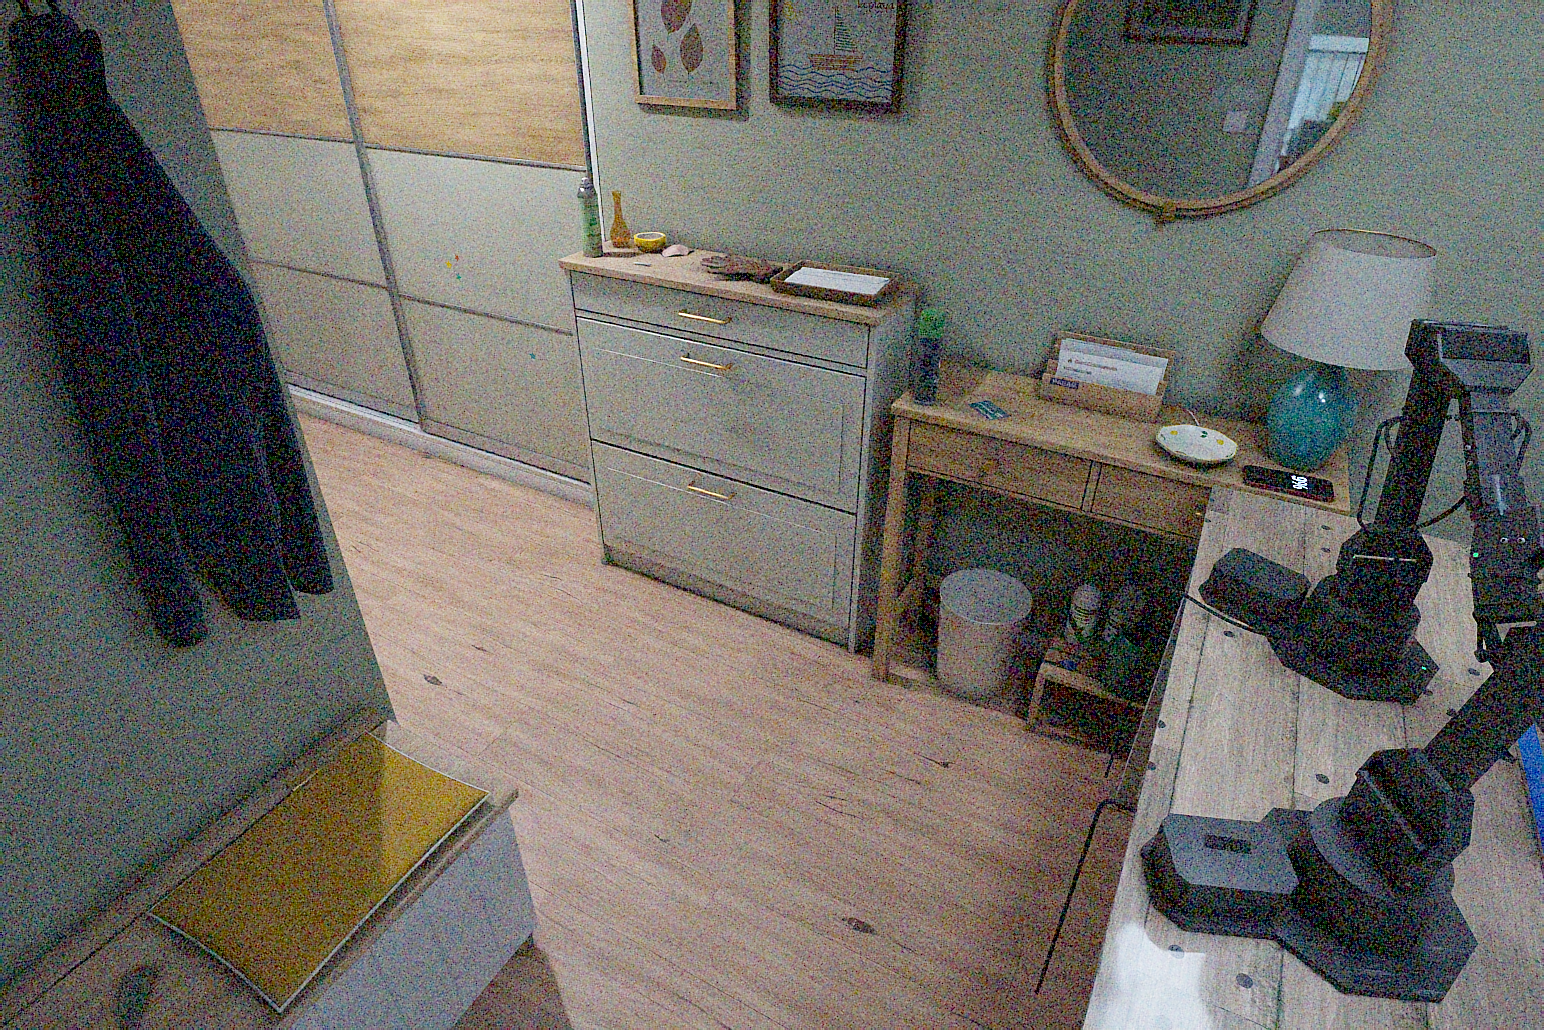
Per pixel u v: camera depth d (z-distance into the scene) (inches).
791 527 88.70
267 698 54.46
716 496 90.10
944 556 93.05
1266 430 69.12
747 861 71.55
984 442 70.79
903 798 77.01
